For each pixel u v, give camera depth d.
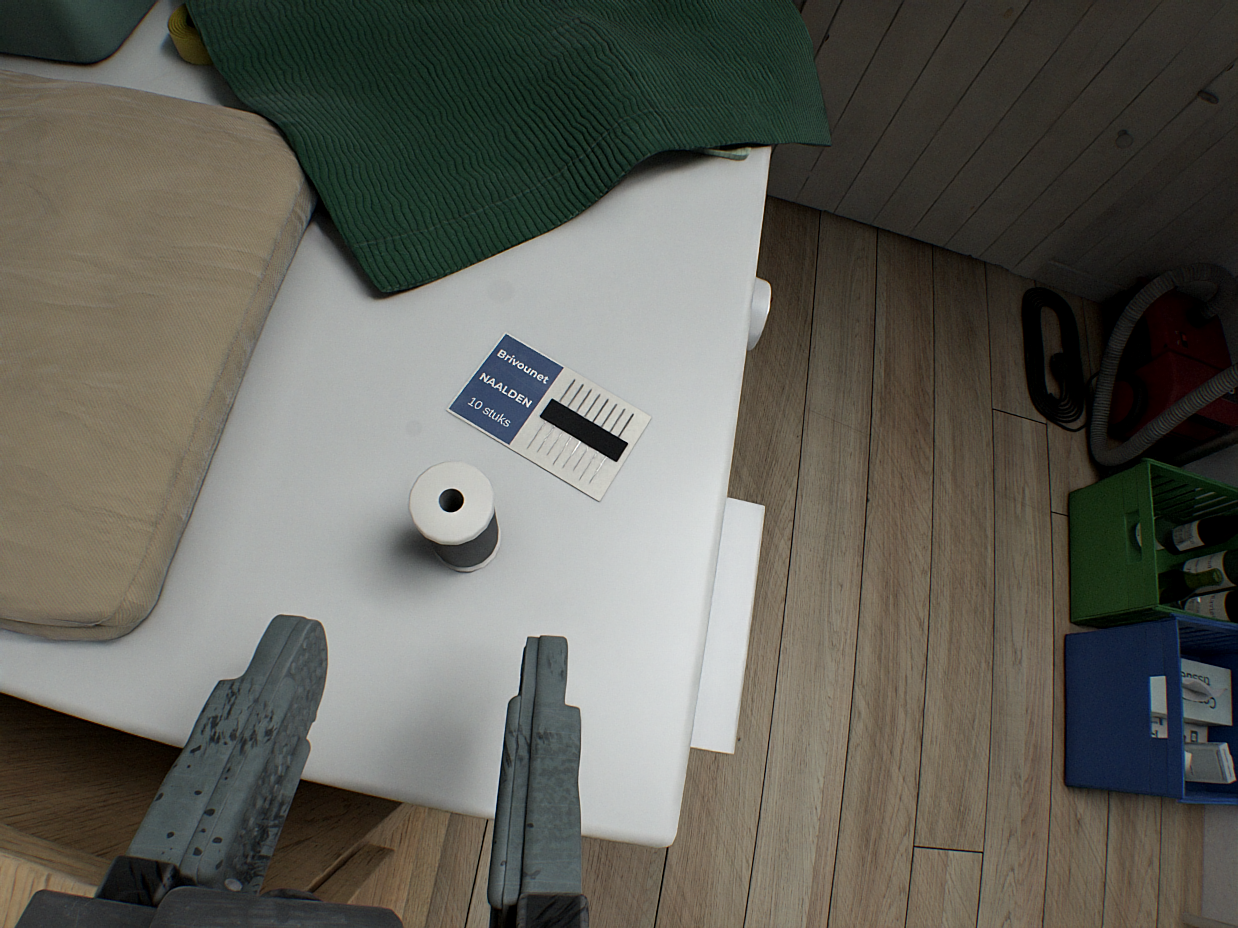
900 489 1.260
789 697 1.097
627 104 0.302
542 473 0.267
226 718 0.128
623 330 0.294
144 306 0.234
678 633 0.255
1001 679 1.168
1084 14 0.907
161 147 0.257
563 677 0.156
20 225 0.234
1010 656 1.186
